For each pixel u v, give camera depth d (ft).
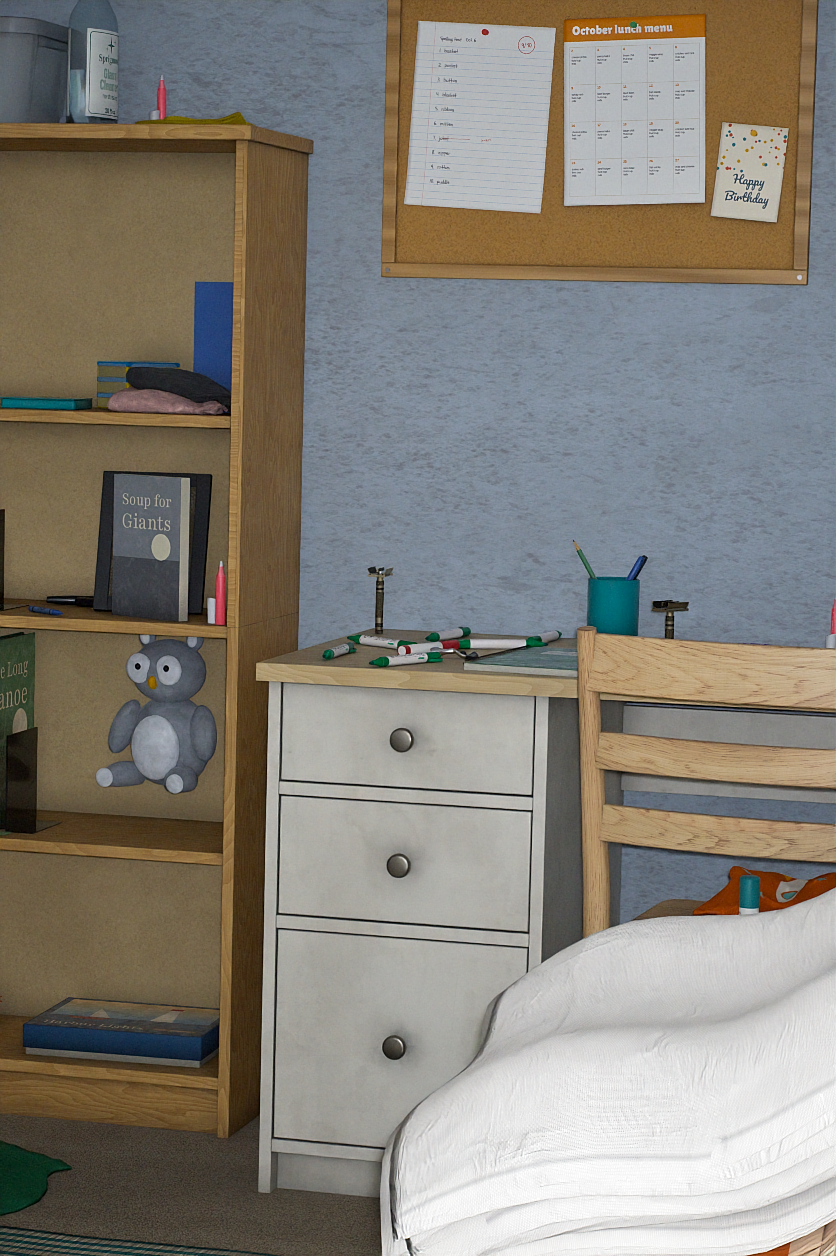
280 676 13.790
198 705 15.898
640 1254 6.206
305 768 13.870
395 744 13.653
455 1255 6.280
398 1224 6.358
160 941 16.060
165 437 15.826
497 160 15.292
